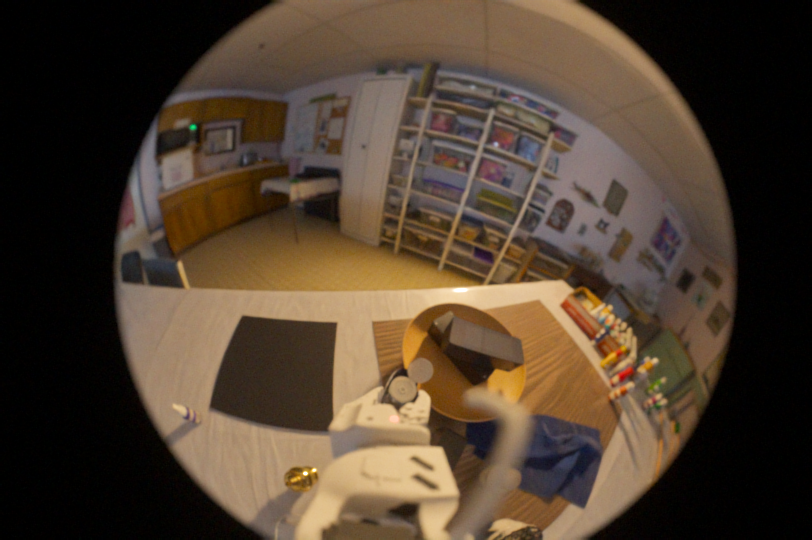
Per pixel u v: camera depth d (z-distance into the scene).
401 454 0.060
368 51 0.762
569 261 1.411
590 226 1.457
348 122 1.641
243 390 0.154
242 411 0.126
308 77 1.093
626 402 0.237
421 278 1.813
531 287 0.726
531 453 0.176
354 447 0.067
